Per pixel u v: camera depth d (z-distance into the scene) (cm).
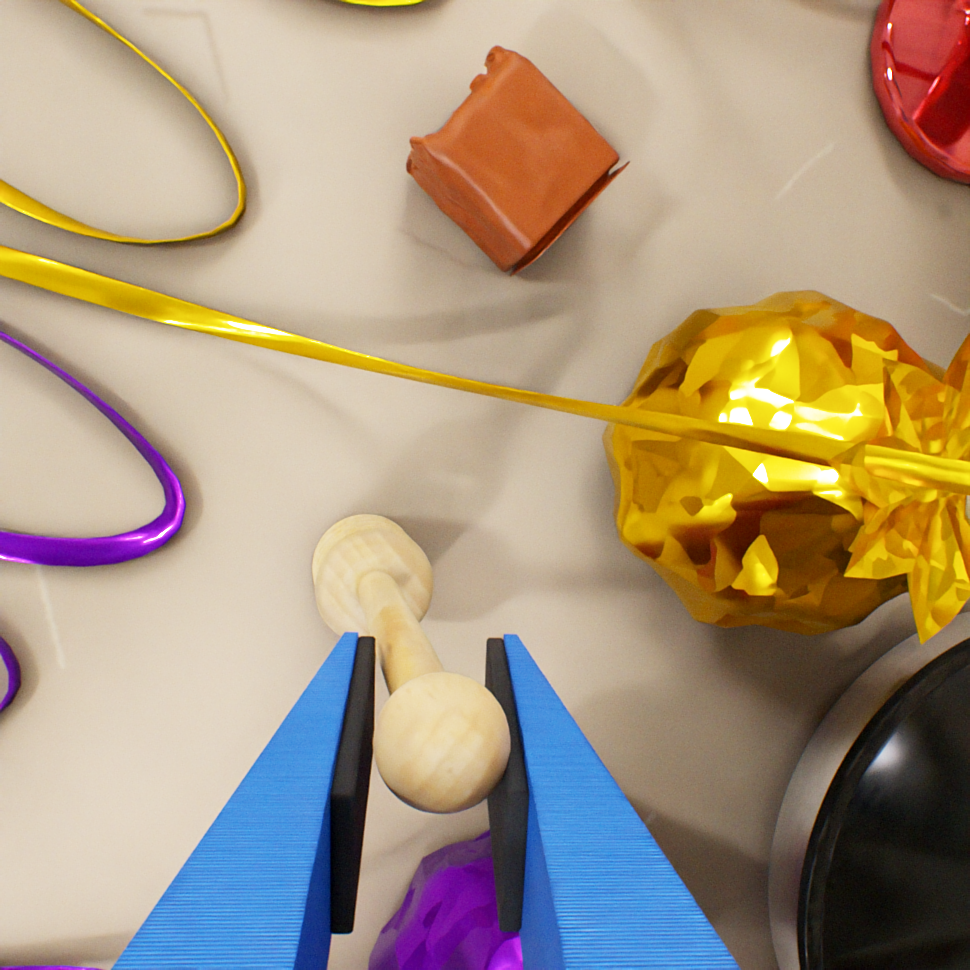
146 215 17.5
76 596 17.6
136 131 17.3
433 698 8.2
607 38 19.2
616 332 19.6
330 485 18.5
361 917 19.2
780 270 20.3
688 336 17.4
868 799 19.0
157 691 18.1
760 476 15.3
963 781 19.5
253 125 17.8
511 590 19.5
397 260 18.5
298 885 6.6
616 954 6.1
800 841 19.5
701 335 17.2
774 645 20.9
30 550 17.2
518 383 19.2
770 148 20.1
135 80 17.3
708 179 19.8
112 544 17.5
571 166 16.6
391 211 18.4
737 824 21.0
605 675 20.1
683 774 20.6
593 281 19.4
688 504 16.0
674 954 6.1
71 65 17.0
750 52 19.9
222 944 6.0
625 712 20.2
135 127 17.3
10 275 16.8
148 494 17.8
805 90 20.2
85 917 18.1
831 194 20.5
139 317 17.6
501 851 8.5
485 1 18.6
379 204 18.4
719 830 20.9
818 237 20.5
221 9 17.5
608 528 19.9
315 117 18.0
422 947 16.8
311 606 18.6
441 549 19.1
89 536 17.6
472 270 18.9
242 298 17.9
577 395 19.5
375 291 18.5
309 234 18.1
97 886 18.1
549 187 16.6
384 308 18.5
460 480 19.1
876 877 19.2
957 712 19.3
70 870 17.9
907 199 20.9
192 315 17.5
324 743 8.5
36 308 17.2
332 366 18.4
